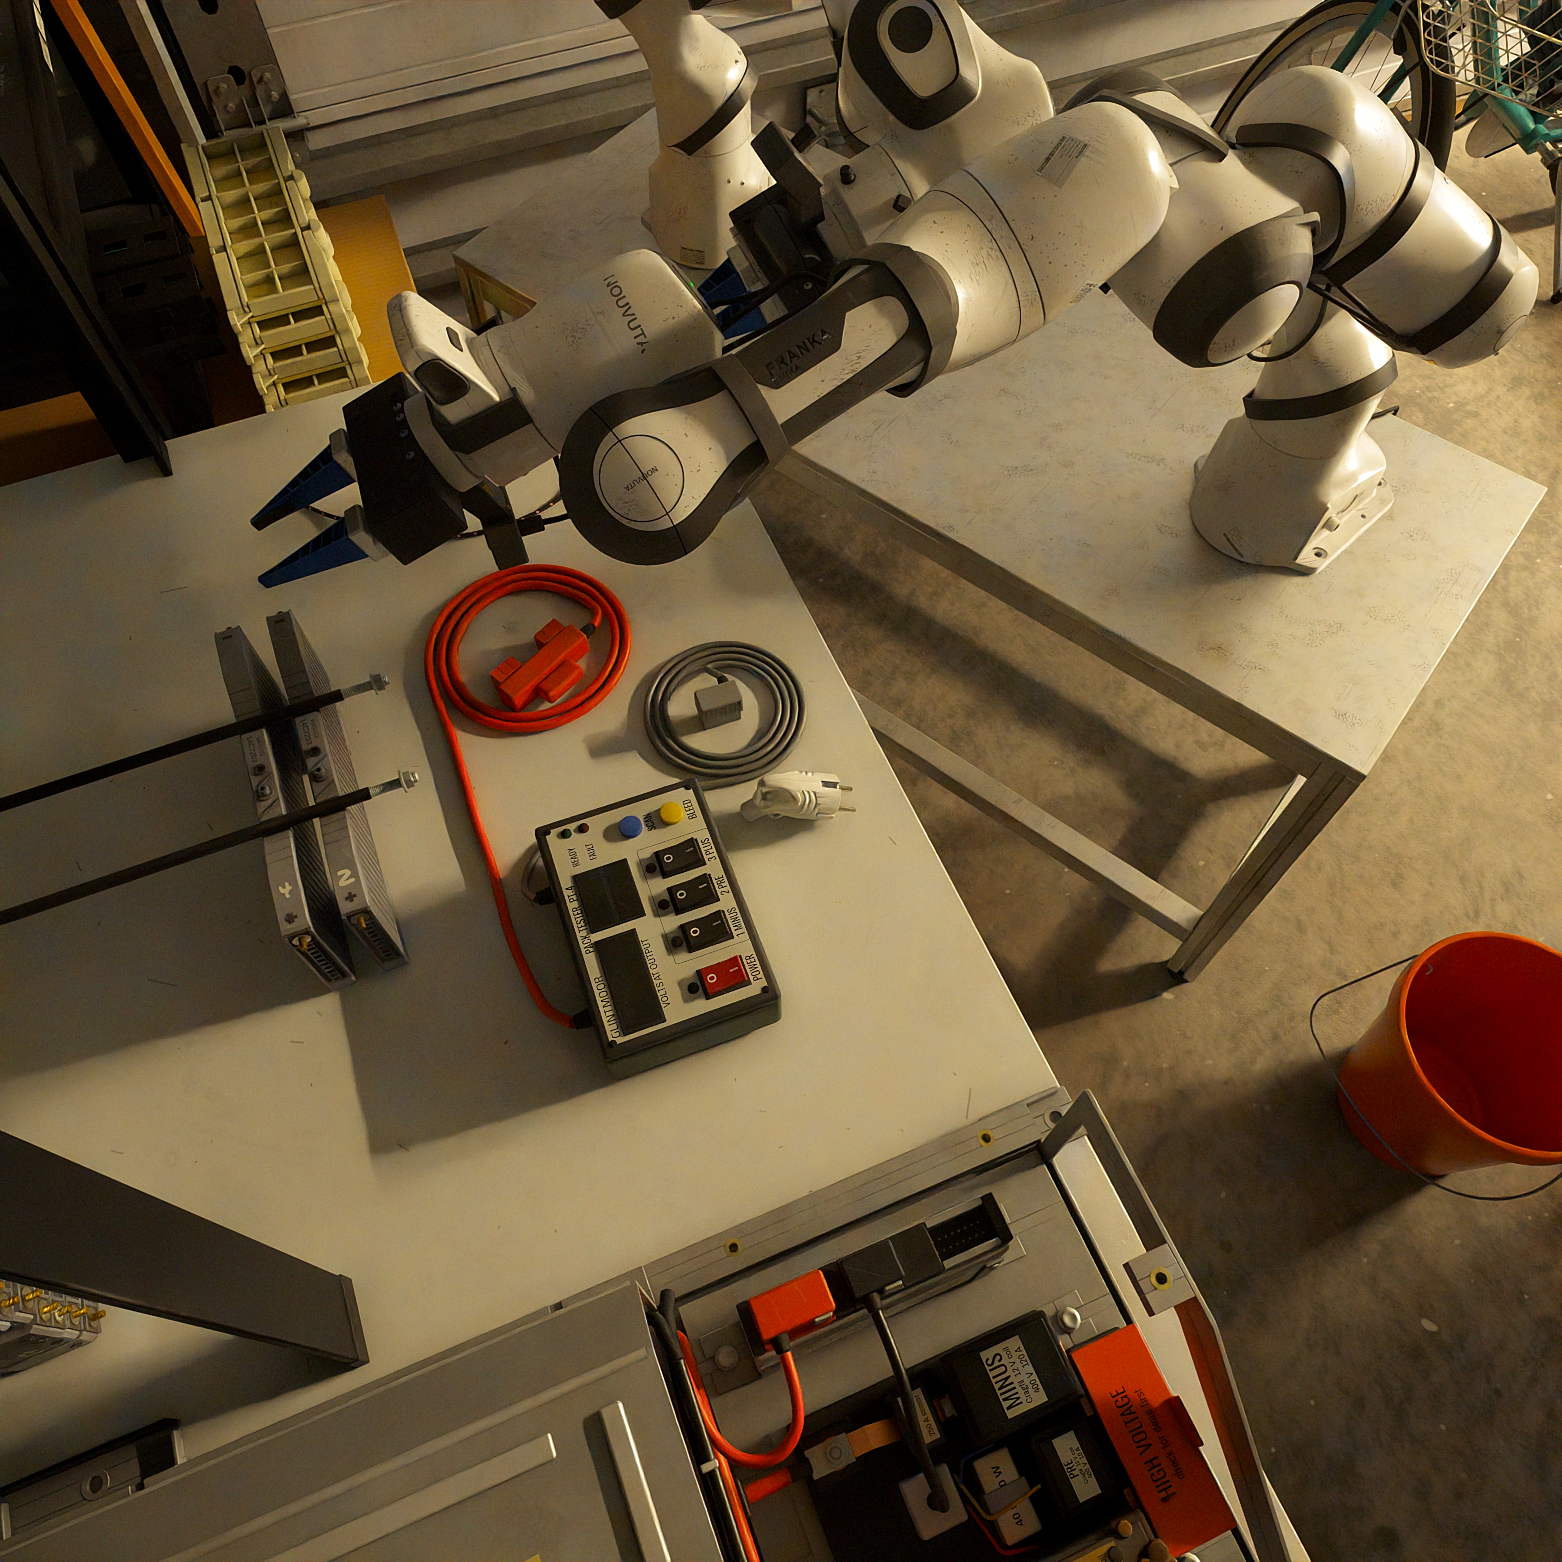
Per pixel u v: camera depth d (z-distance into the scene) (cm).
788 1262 76.8
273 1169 83.1
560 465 71.7
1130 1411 66.8
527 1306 78.7
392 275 140.2
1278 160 80.7
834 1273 66.1
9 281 97.7
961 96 90.6
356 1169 83.0
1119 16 220.7
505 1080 86.0
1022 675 194.2
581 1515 56.8
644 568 108.6
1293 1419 142.3
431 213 200.7
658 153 164.9
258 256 127.7
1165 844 179.3
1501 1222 153.0
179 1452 73.9
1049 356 145.1
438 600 107.0
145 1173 83.0
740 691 102.1
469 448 76.9
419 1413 60.5
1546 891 175.2
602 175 162.6
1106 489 134.7
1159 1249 64.0
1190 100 242.6
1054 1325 74.7
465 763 98.8
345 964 87.3
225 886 93.5
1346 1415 142.5
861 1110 84.8
